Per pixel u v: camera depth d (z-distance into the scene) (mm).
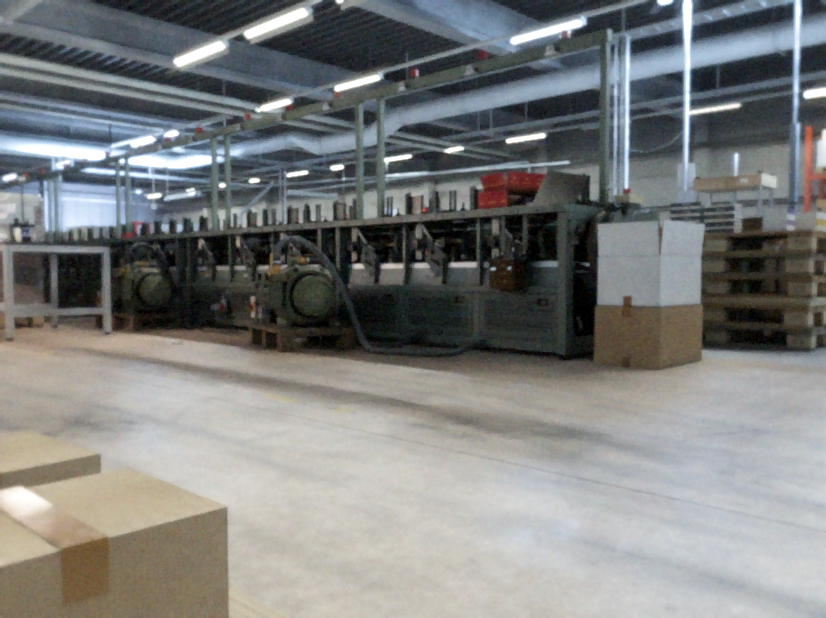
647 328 3843
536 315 4364
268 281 4848
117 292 6534
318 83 15791
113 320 6682
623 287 3939
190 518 844
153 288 6602
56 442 1214
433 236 5601
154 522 822
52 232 10639
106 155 9225
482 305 4642
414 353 4443
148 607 810
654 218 4659
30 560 720
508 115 20516
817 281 4701
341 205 6301
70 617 749
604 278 4016
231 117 16932
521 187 4507
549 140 22218
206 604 863
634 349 3898
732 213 5008
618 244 3943
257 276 4895
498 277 4370
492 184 4567
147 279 6575
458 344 5150
